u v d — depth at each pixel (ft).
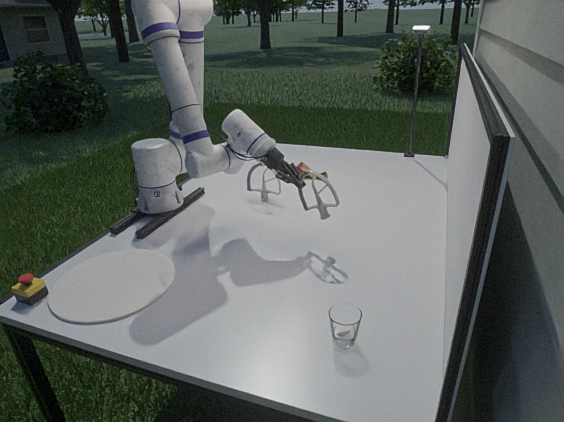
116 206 12.246
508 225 2.948
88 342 3.547
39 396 4.466
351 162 7.673
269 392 3.024
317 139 17.925
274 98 26.793
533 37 2.747
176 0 4.528
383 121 20.495
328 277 4.340
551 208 2.004
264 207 5.979
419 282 4.206
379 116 21.844
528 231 2.285
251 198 6.290
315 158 7.948
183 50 4.945
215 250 4.914
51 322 3.797
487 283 3.388
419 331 3.556
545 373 1.748
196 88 5.279
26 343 4.218
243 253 4.833
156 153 5.343
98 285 4.267
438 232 5.146
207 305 3.974
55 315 3.888
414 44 27.380
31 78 19.663
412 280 4.242
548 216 2.021
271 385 3.082
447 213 5.533
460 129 5.055
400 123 19.789
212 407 5.809
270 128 20.084
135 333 3.639
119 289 4.194
